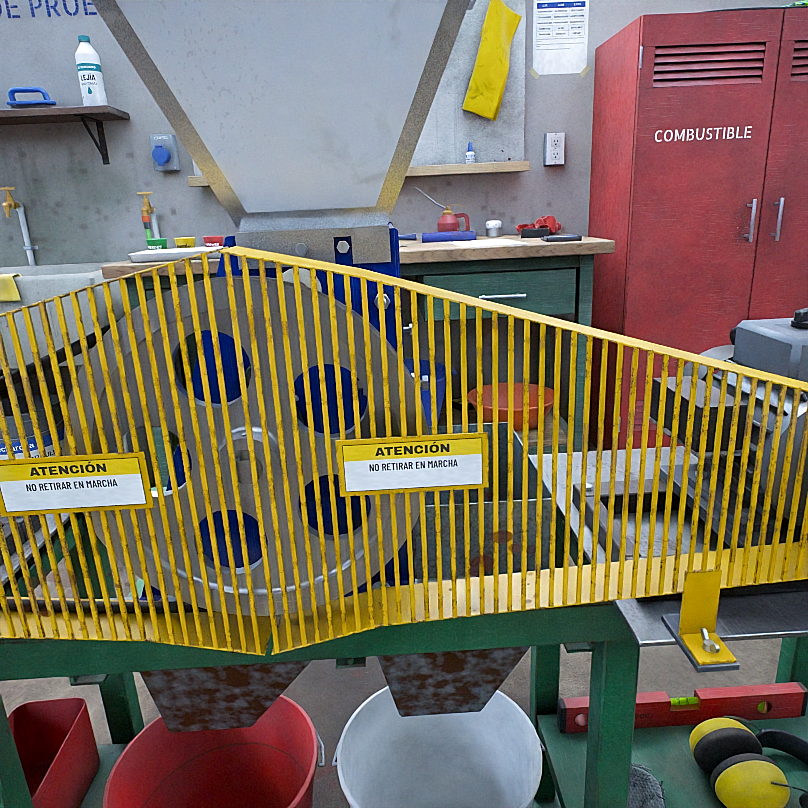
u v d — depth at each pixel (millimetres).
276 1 461
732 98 2033
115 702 1002
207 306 480
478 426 490
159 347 494
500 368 2759
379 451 491
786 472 513
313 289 453
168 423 512
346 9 467
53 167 2444
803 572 552
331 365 592
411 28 476
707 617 552
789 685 1011
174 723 772
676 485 766
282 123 512
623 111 2143
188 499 533
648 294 2213
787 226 2162
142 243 2542
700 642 545
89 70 2246
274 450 506
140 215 2509
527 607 544
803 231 2169
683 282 2205
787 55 2002
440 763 1061
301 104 504
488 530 661
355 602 533
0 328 2058
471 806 1060
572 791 903
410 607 538
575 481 886
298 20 469
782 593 620
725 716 928
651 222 2139
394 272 568
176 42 473
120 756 907
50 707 962
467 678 752
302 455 525
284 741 1016
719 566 537
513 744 972
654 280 2199
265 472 507
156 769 968
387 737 1020
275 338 495
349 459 492
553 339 2730
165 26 467
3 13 2284
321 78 493
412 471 497
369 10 468
